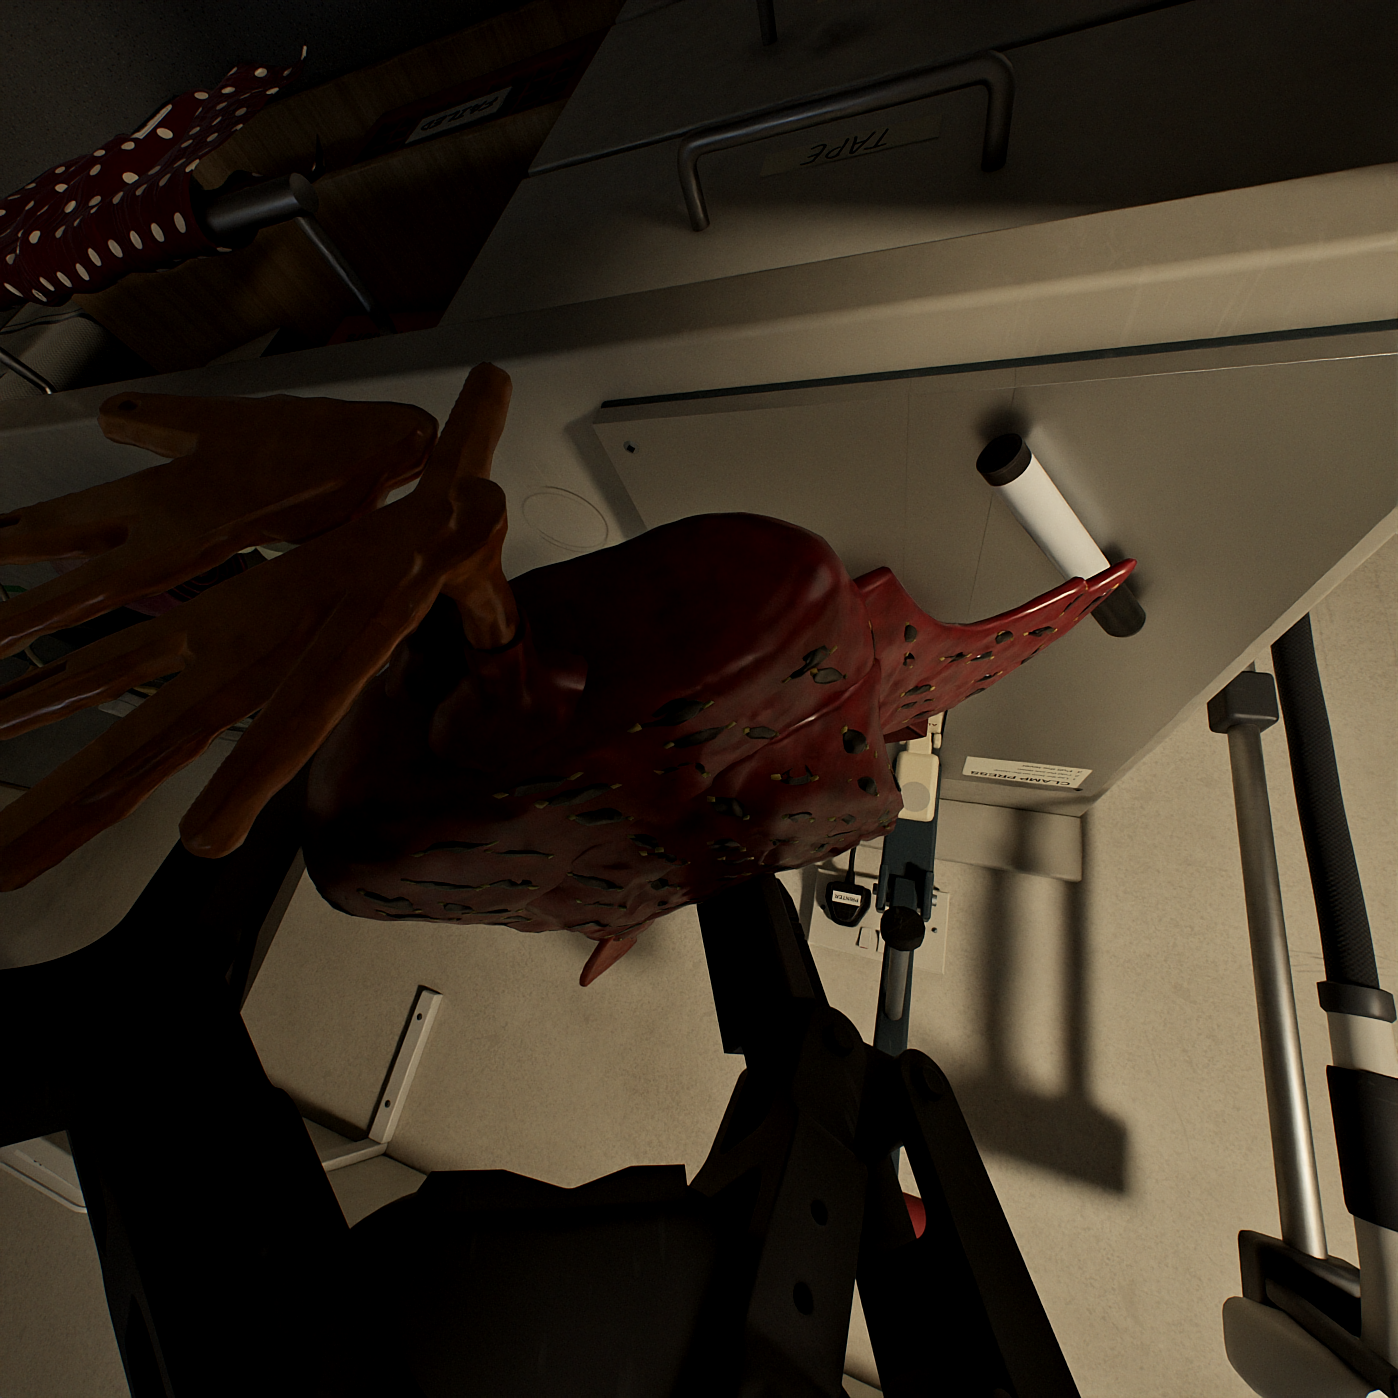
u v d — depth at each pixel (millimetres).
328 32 872
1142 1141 535
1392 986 532
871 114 308
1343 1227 481
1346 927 375
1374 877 567
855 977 656
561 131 416
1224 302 180
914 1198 323
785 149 318
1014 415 213
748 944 118
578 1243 63
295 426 51
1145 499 233
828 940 660
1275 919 454
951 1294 82
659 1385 57
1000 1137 564
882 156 289
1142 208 190
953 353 213
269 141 933
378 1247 56
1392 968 537
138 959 60
